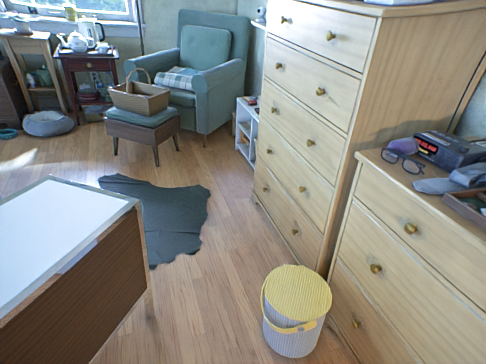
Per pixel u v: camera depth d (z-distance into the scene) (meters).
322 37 1.247
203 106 2.632
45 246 0.953
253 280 1.664
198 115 2.695
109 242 1.058
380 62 1.044
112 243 1.074
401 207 0.961
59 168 2.462
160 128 2.430
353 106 1.128
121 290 1.190
